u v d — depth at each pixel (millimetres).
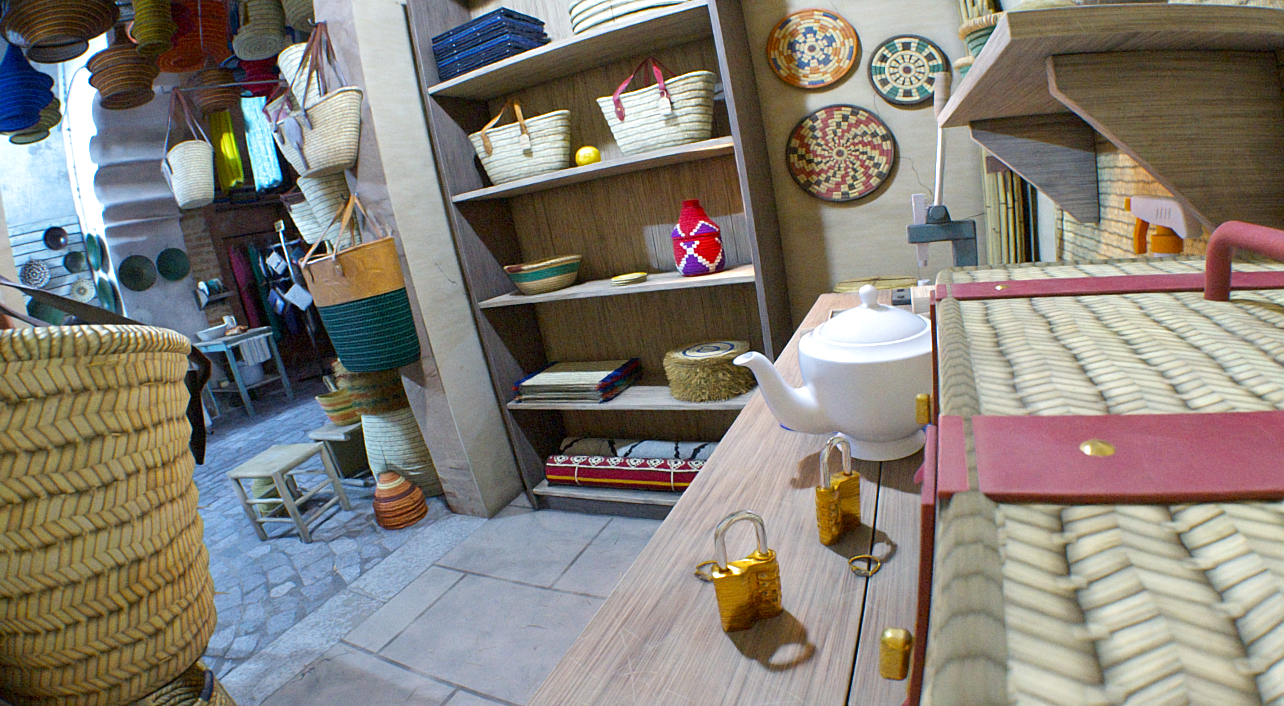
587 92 1689
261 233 5508
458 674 1222
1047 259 1163
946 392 156
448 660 1275
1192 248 489
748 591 305
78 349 161
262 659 1292
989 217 1323
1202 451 92
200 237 4184
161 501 212
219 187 5055
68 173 3406
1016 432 119
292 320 5723
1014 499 97
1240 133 303
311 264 1598
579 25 1395
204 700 806
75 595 164
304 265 1603
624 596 361
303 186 1707
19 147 2958
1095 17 276
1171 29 258
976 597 73
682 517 450
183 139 4037
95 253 3537
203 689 824
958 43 1268
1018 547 85
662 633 320
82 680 163
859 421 457
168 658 209
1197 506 80
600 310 1948
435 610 1486
